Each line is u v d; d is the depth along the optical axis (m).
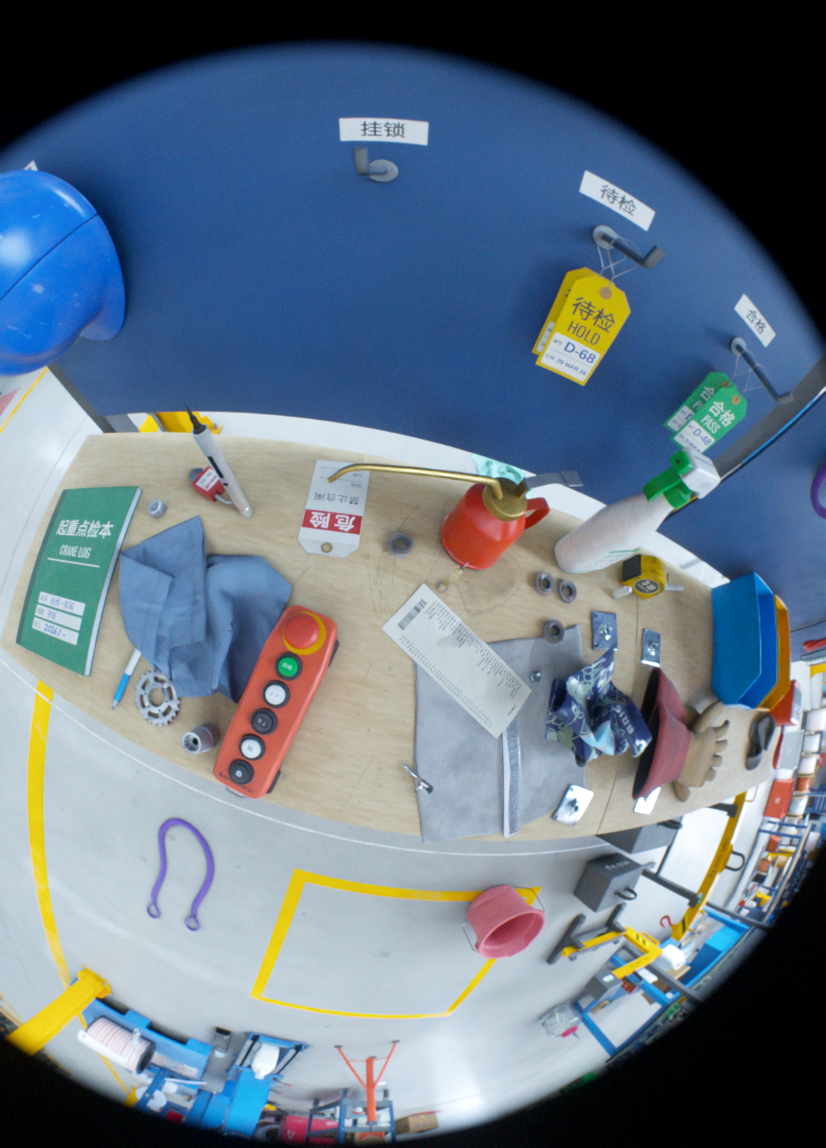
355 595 0.360
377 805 0.297
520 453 0.337
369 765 0.310
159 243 0.143
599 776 0.278
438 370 0.267
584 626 0.334
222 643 0.319
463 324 0.204
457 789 0.295
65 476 0.448
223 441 0.432
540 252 0.105
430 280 0.171
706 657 0.296
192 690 0.327
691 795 0.229
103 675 0.347
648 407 0.178
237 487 0.332
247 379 0.340
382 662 0.340
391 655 0.341
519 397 0.259
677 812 0.227
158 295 0.209
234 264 0.180
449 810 0.289
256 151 0.062
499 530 0.284
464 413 0.312
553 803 0.276
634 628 0.326
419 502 0.388
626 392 0.181
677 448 0.191
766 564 0.188
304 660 0.309
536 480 0.246
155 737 0.325
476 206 0.089
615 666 0.316
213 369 0.327
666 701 0.270
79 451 0.463
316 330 0.254
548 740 0.301
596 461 0.286
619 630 0.328
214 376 0.339
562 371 0.175
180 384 0.358
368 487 0.397
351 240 0.148
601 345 0.132
